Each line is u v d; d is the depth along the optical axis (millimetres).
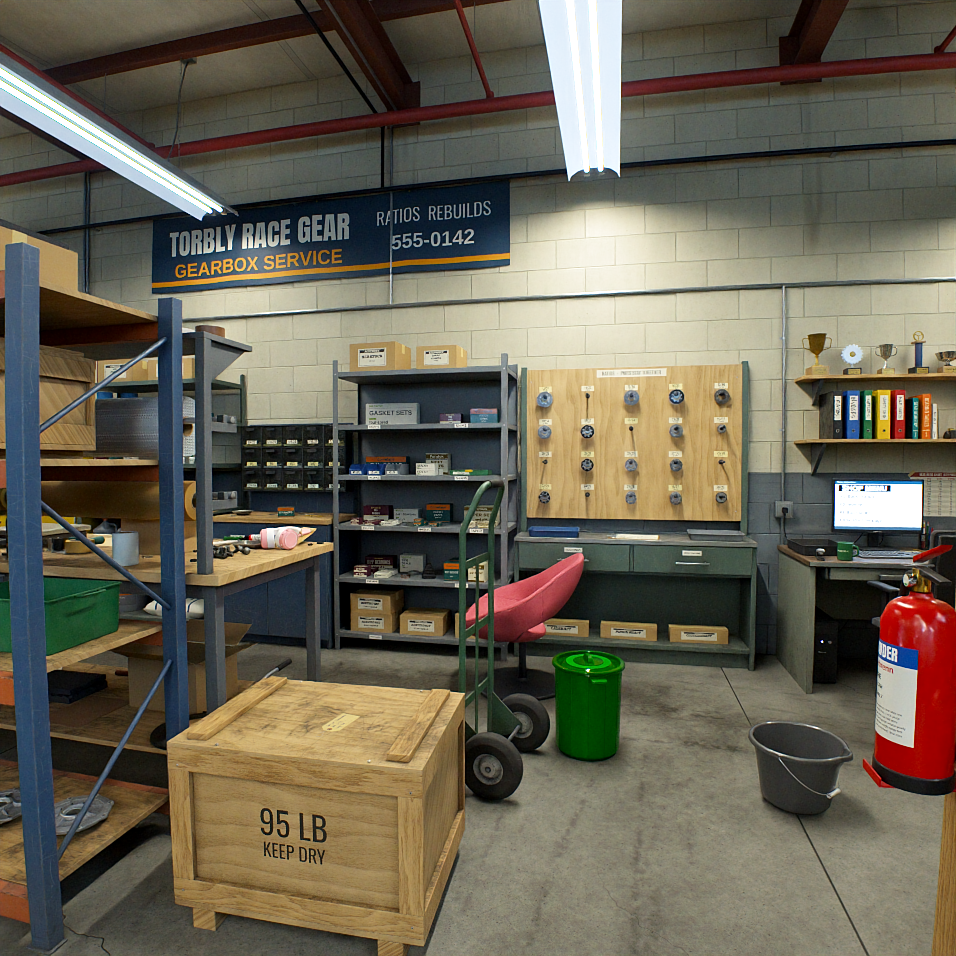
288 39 4158
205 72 4499
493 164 4353
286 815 1588
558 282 4277
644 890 1795
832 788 2154
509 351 4366
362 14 3703
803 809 2147
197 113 4875
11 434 1484
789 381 3965
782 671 3707
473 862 1936
